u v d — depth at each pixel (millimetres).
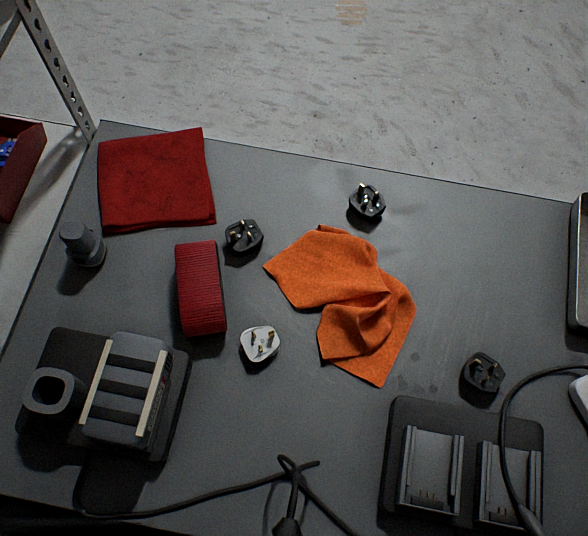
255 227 875
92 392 680
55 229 985
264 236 898
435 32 2294
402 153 2052
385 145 2064
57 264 870
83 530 1053
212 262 803
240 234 871
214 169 946
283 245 892
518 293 869
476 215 923
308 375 810
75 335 790
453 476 703
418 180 947
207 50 2226
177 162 942
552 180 2021
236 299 854
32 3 793
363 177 947
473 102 2154
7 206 958
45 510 1322
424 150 2059
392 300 840
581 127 2119
